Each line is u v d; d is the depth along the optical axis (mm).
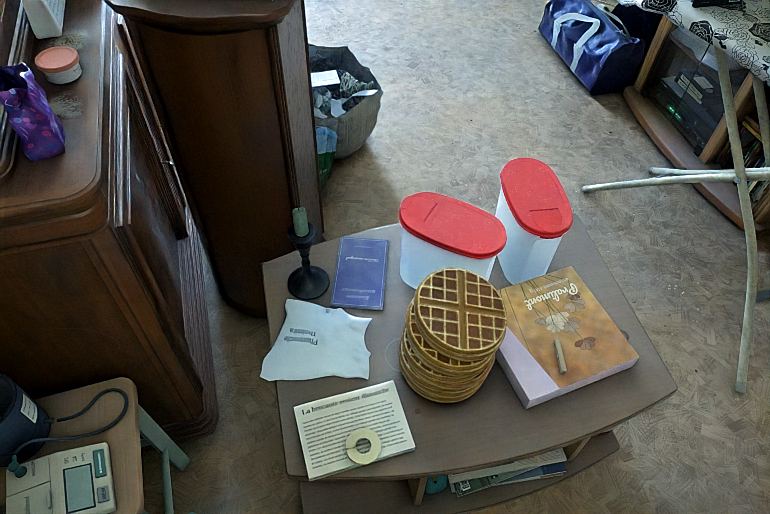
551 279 1291
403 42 2728
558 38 2630
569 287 1279
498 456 1083
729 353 1725
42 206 807
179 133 1246
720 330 1775
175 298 1446
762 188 2012
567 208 1203
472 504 1348
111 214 966
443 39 2755
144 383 1272
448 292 1064
